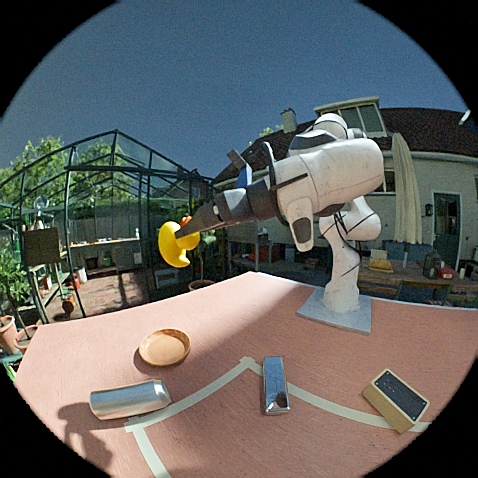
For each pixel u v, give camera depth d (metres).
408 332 0.234
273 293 0.725
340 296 0.464
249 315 0.545
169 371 0.265
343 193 0.154
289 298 0.659
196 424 0.138
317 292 0.650
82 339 0.263
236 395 0.215
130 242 3.416
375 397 0.108
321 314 0.470
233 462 0.065
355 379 0.187
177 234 0.246
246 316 0.539
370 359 0.223
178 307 0.591
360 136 0.331
